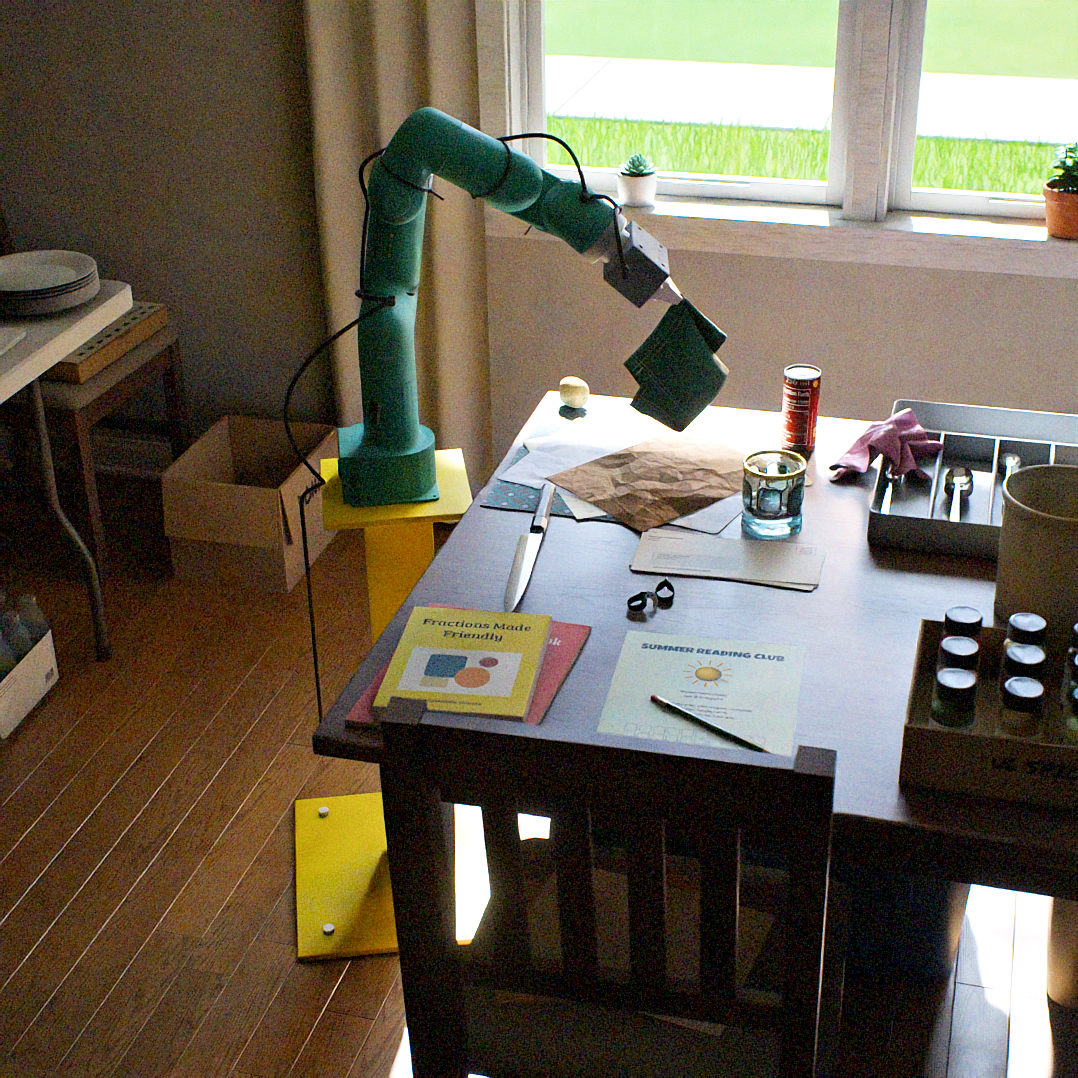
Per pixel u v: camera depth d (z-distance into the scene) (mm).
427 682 1942
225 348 4000
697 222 3499
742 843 1898
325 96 3519
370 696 1959
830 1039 1898
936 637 1966
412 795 1613
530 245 3675
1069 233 3315
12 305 3072
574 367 3780
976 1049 2486
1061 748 1736
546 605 2150
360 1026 2548
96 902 2806
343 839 2921
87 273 3133
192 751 3180
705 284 3609
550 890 2105
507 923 1713
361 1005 2586
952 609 1909
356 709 1935
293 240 3822
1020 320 3464
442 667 1970
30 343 2999
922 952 2565
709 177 3588
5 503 4100
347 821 2965
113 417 4045
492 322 3783
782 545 2271
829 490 2421
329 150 3570
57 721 3275
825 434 2588
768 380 3671
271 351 3970
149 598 3686
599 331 3724
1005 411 2538
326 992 2612
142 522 4001
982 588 2170
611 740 1530
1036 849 1719
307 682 3382
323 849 2898
